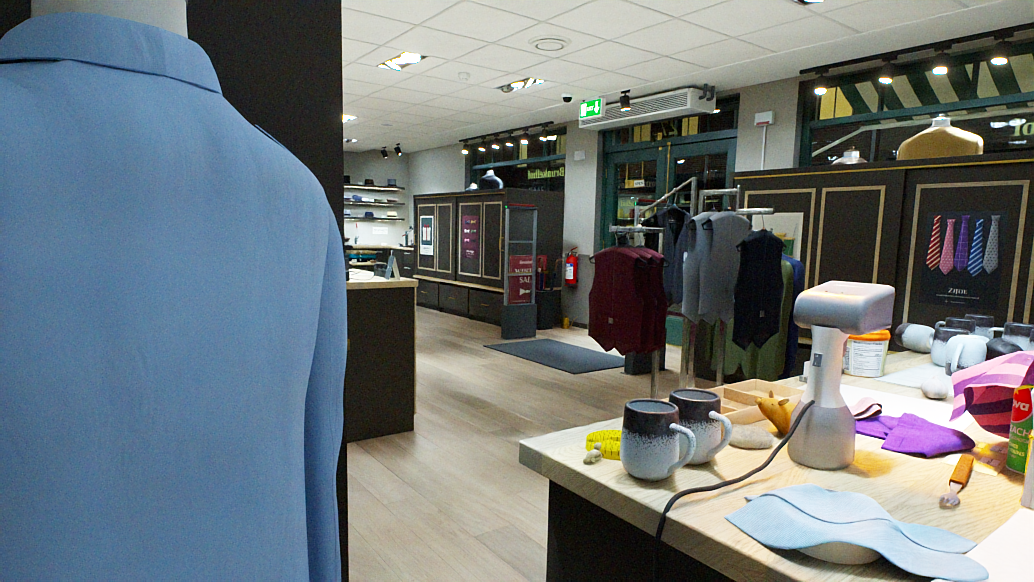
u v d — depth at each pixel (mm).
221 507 509
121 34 446
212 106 487
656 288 3246
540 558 2356
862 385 1443
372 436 3646
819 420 909
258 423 533
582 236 7862
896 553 641
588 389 4888
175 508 473
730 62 4786
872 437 1069
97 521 433
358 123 8042
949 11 3608
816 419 912
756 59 4667
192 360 467
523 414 4188
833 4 3541
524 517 2689
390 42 4466
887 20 3782
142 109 432
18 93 397
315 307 611
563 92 5960
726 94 6038
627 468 858
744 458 955
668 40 4275
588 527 943
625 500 818
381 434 3680
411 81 5656
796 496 753
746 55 4589
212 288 479
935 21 3998
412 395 3773
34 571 413
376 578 2198
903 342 1903
